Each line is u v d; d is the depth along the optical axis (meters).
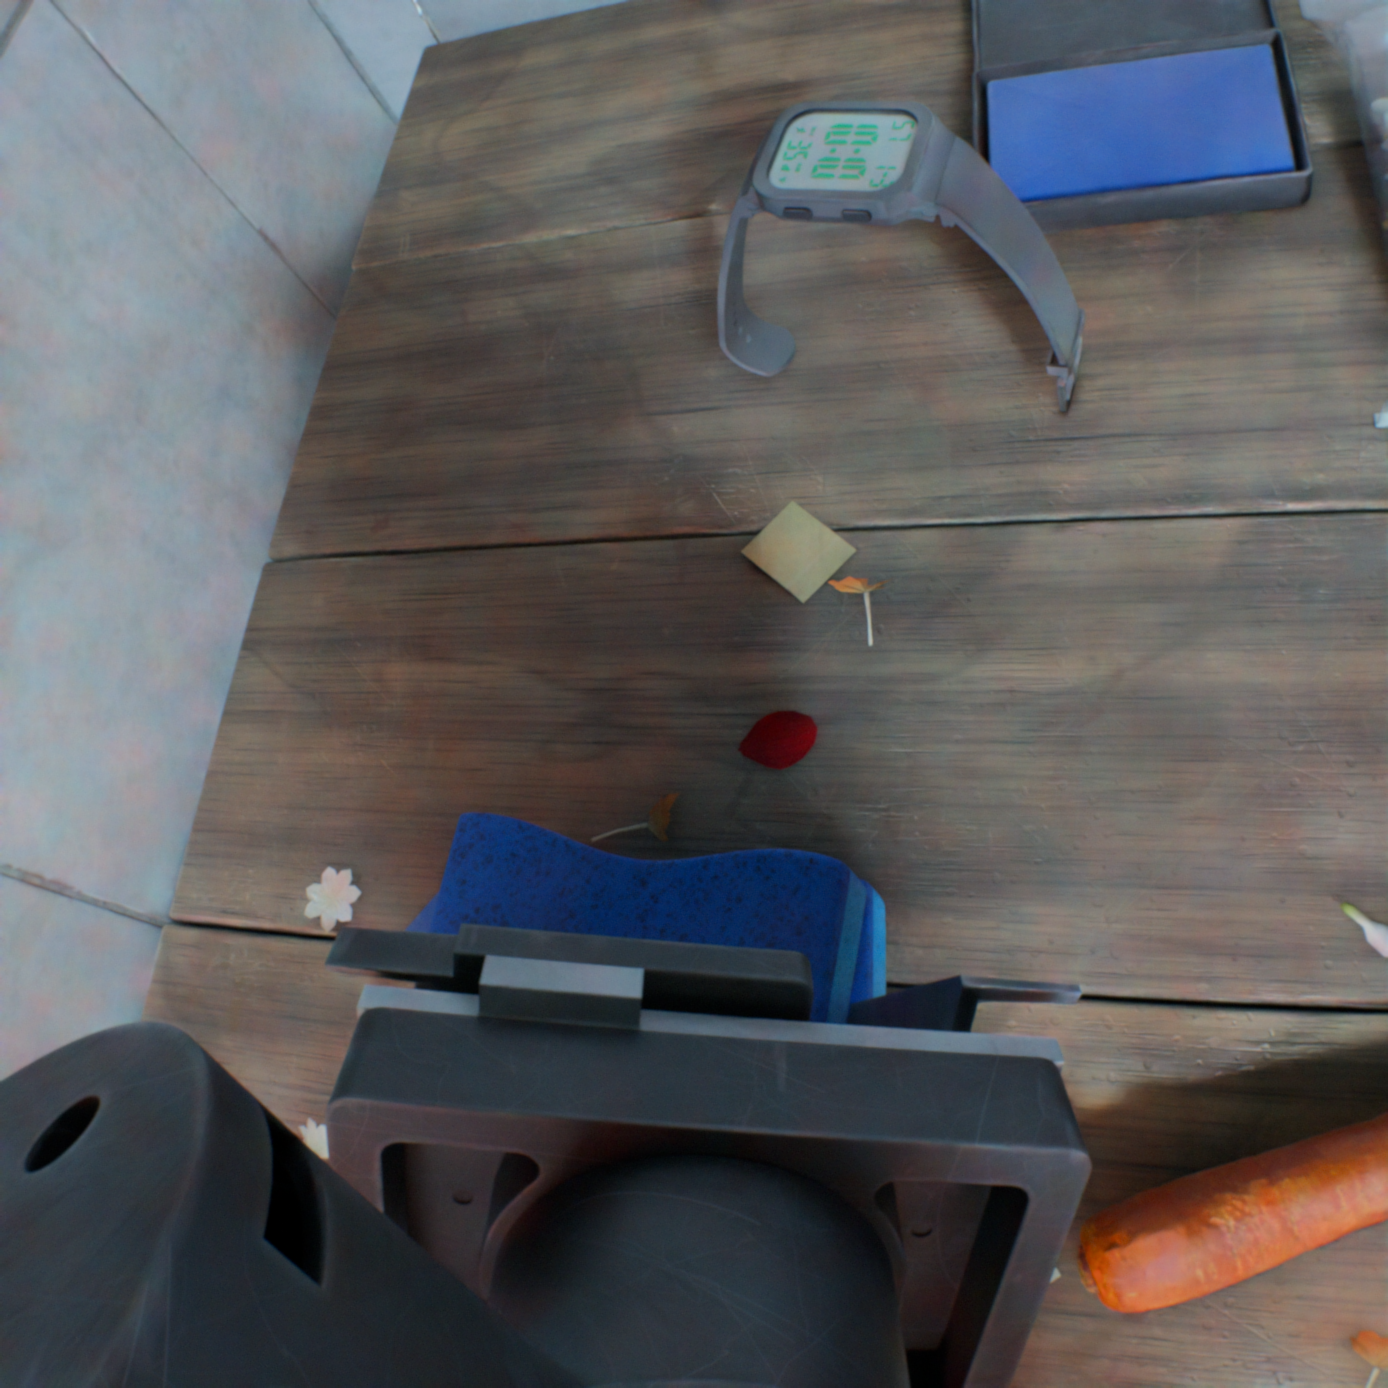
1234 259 0.388
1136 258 0.400
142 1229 0.061
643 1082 0.161
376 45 0.584
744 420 0.425
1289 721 0.327
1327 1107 0.288
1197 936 0.314
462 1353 0.075
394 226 0.528
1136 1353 0.281
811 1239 0.148
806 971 0.179
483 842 0.300
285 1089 0.383
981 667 0.363
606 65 0.525
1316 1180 0.263
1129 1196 0.295
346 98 0.591
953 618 0.372
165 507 0.483
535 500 0.441
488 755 0.406
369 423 0.485
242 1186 0.066
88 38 0.435
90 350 0.444
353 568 0.457
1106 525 0.367
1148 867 0.325
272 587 0.467
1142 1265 0.265
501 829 0.300
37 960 0.421
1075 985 0.188
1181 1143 0.296
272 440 0.545
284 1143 0.082
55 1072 0.087
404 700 0.426
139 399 0.468
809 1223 0.150
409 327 0.499
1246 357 0.373
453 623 0.432
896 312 0.422
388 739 0.422
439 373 0.483
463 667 0.423
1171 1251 0.264
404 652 0.434
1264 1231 0.261
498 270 0.495
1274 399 0.365
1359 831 0.311
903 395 0.408
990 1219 0.175
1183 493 0.363
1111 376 0.386
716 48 0.507
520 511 0.442
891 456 0.401
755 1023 0.174
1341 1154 0.265
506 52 0.553
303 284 0.566
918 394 0.406
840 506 0.400
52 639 0.430
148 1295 0.056
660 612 0.406
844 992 0.276
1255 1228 0.262
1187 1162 0.294
